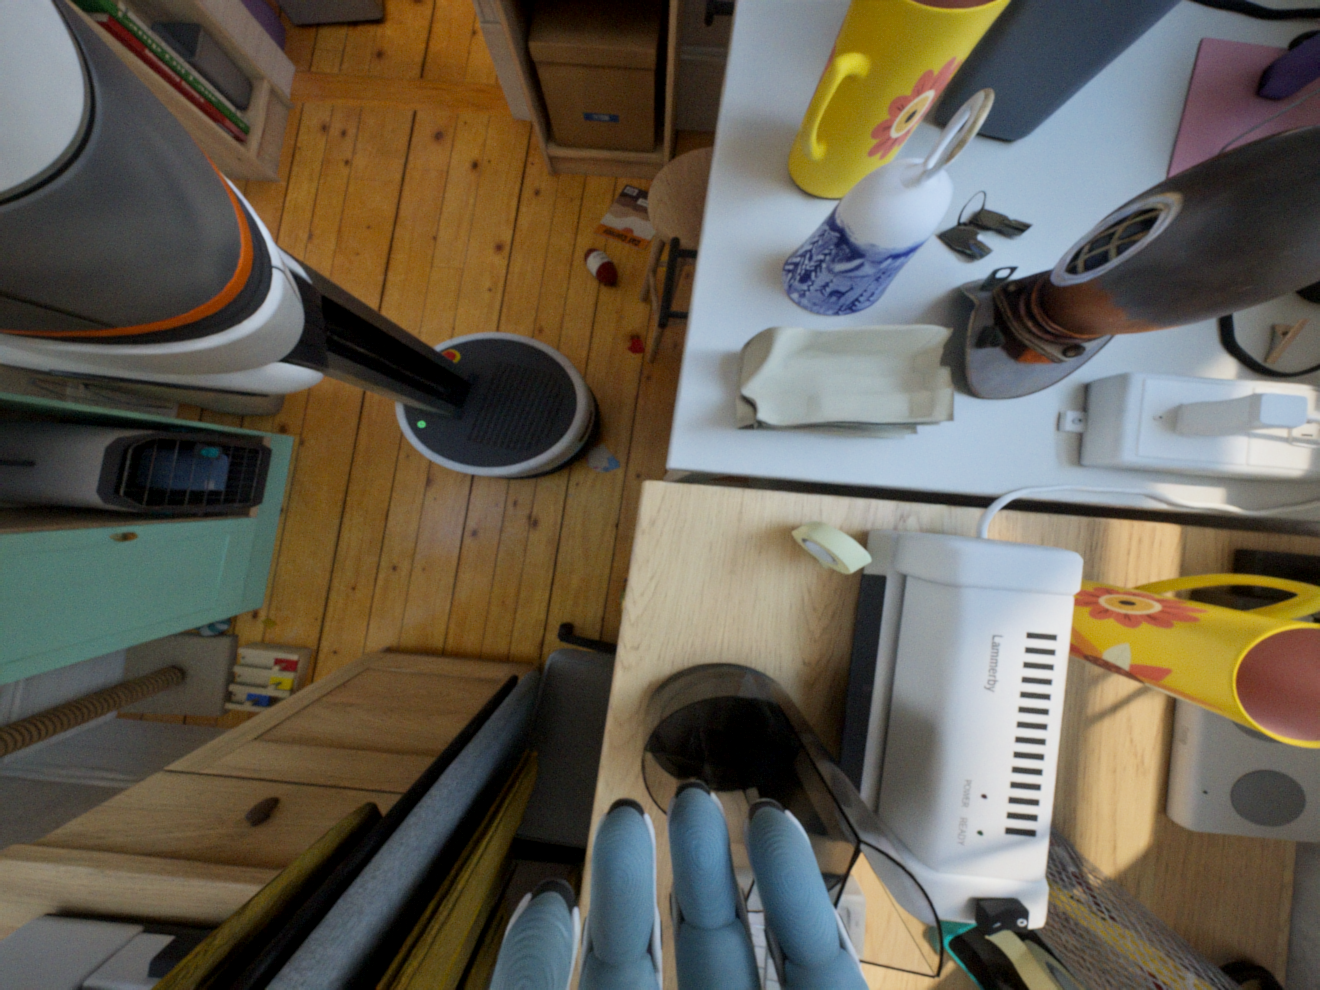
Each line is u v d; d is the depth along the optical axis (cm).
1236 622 16.4
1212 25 25.2
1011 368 22.2
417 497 101.0
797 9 25.6
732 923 5.7
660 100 93.8
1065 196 24.8
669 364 101.7
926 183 16.7
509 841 37.8
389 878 24.0
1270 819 23.1
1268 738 23.3
